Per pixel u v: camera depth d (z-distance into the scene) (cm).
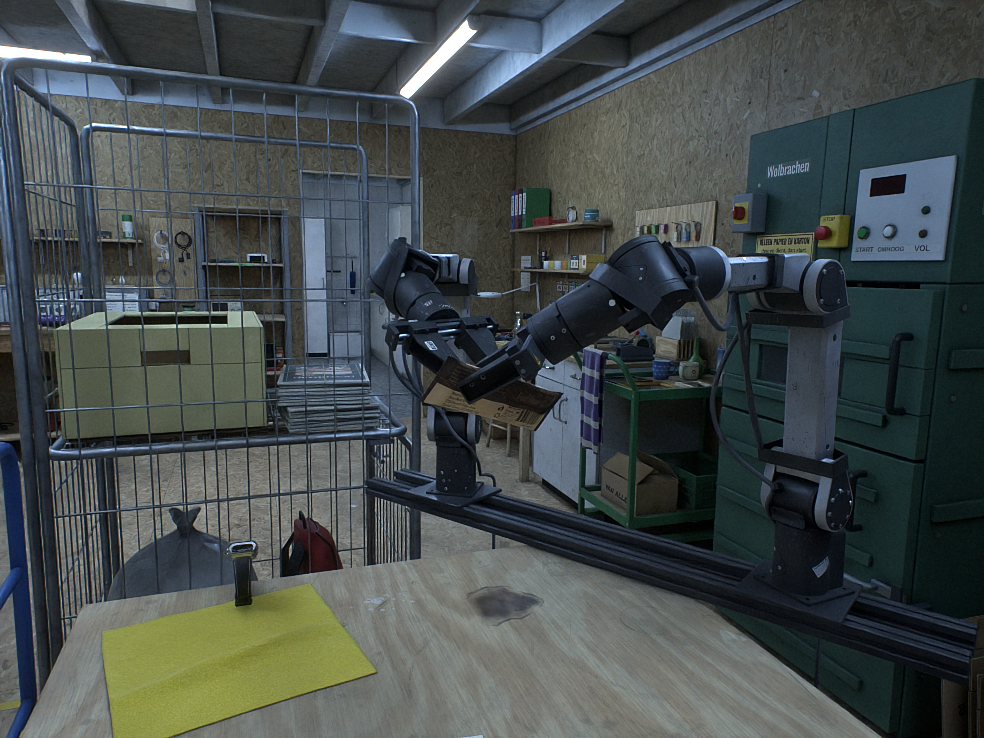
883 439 196.9
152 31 426.7
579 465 343.1
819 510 87.8
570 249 514.3
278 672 79.4
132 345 150.1
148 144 514.8
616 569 105.6
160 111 514.2
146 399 145.3
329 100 550.4
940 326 184.5
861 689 208.2
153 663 81.1
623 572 104.9
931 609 194.0
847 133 209.9
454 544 337.9
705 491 316.6
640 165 421.2
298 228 557.3
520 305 611.1
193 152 525.0
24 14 405.2
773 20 315.4
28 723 71.1
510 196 611.7
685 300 70.0
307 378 166.6
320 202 998.6
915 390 187.2
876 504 200.0
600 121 465.4
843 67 280.6
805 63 298.7
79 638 86.5
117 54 450.6
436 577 103.6
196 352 154.7
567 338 70.9
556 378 393.2
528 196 532.6
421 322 85.0
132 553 324.6
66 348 146.0
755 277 77.1
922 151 187.8
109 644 84.9
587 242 488.7
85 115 499.6
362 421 161.0
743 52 334.1
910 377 188.4
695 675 80.0
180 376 146.8
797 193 228.8
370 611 93.3
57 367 146.0
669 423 363.3
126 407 144.2
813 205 222.7
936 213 183.3
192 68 505.3
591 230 482.5
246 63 488.8
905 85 255.6
